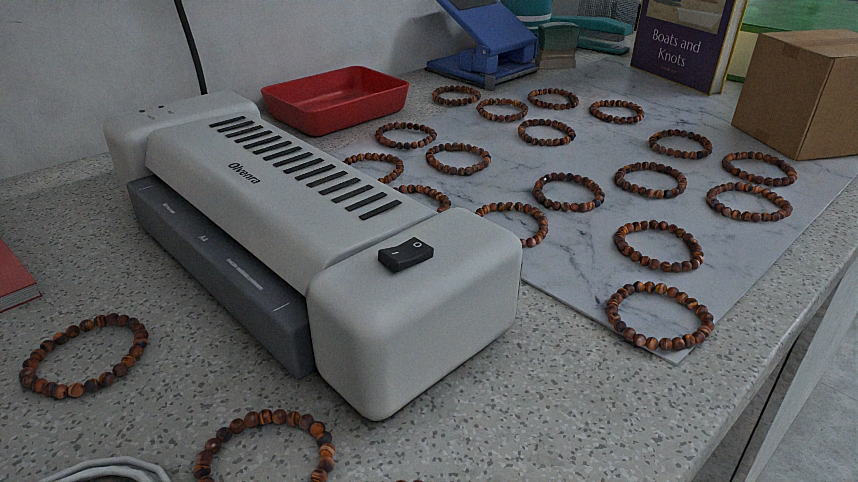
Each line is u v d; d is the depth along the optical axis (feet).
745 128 2.116
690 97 2.464
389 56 2.687
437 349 0.988
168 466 0.933
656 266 1.374
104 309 1.265
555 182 1.780
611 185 1.765
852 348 5.210
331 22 2.400
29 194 1.708
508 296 1.094
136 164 1.487
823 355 3.493
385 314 0.875
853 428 4.462
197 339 1.185
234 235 1.197
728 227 1.559
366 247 1.050
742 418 2.830
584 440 0.980
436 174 1.822
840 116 1.852
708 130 2.148
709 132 2.131
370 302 0.889
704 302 1.285
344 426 1.001
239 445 0.967
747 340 1.194
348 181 1.239
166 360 1.134
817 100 1.808
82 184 1.765
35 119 1.803
